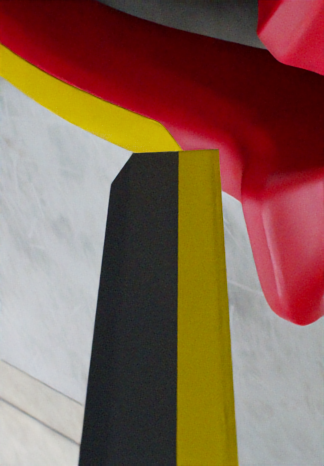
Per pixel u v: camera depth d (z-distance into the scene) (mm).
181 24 188
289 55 131
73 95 182
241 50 169
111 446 63
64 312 268
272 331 217
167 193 88
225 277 77
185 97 165
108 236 87
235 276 216
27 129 237
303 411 225
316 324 207
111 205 91
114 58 177
